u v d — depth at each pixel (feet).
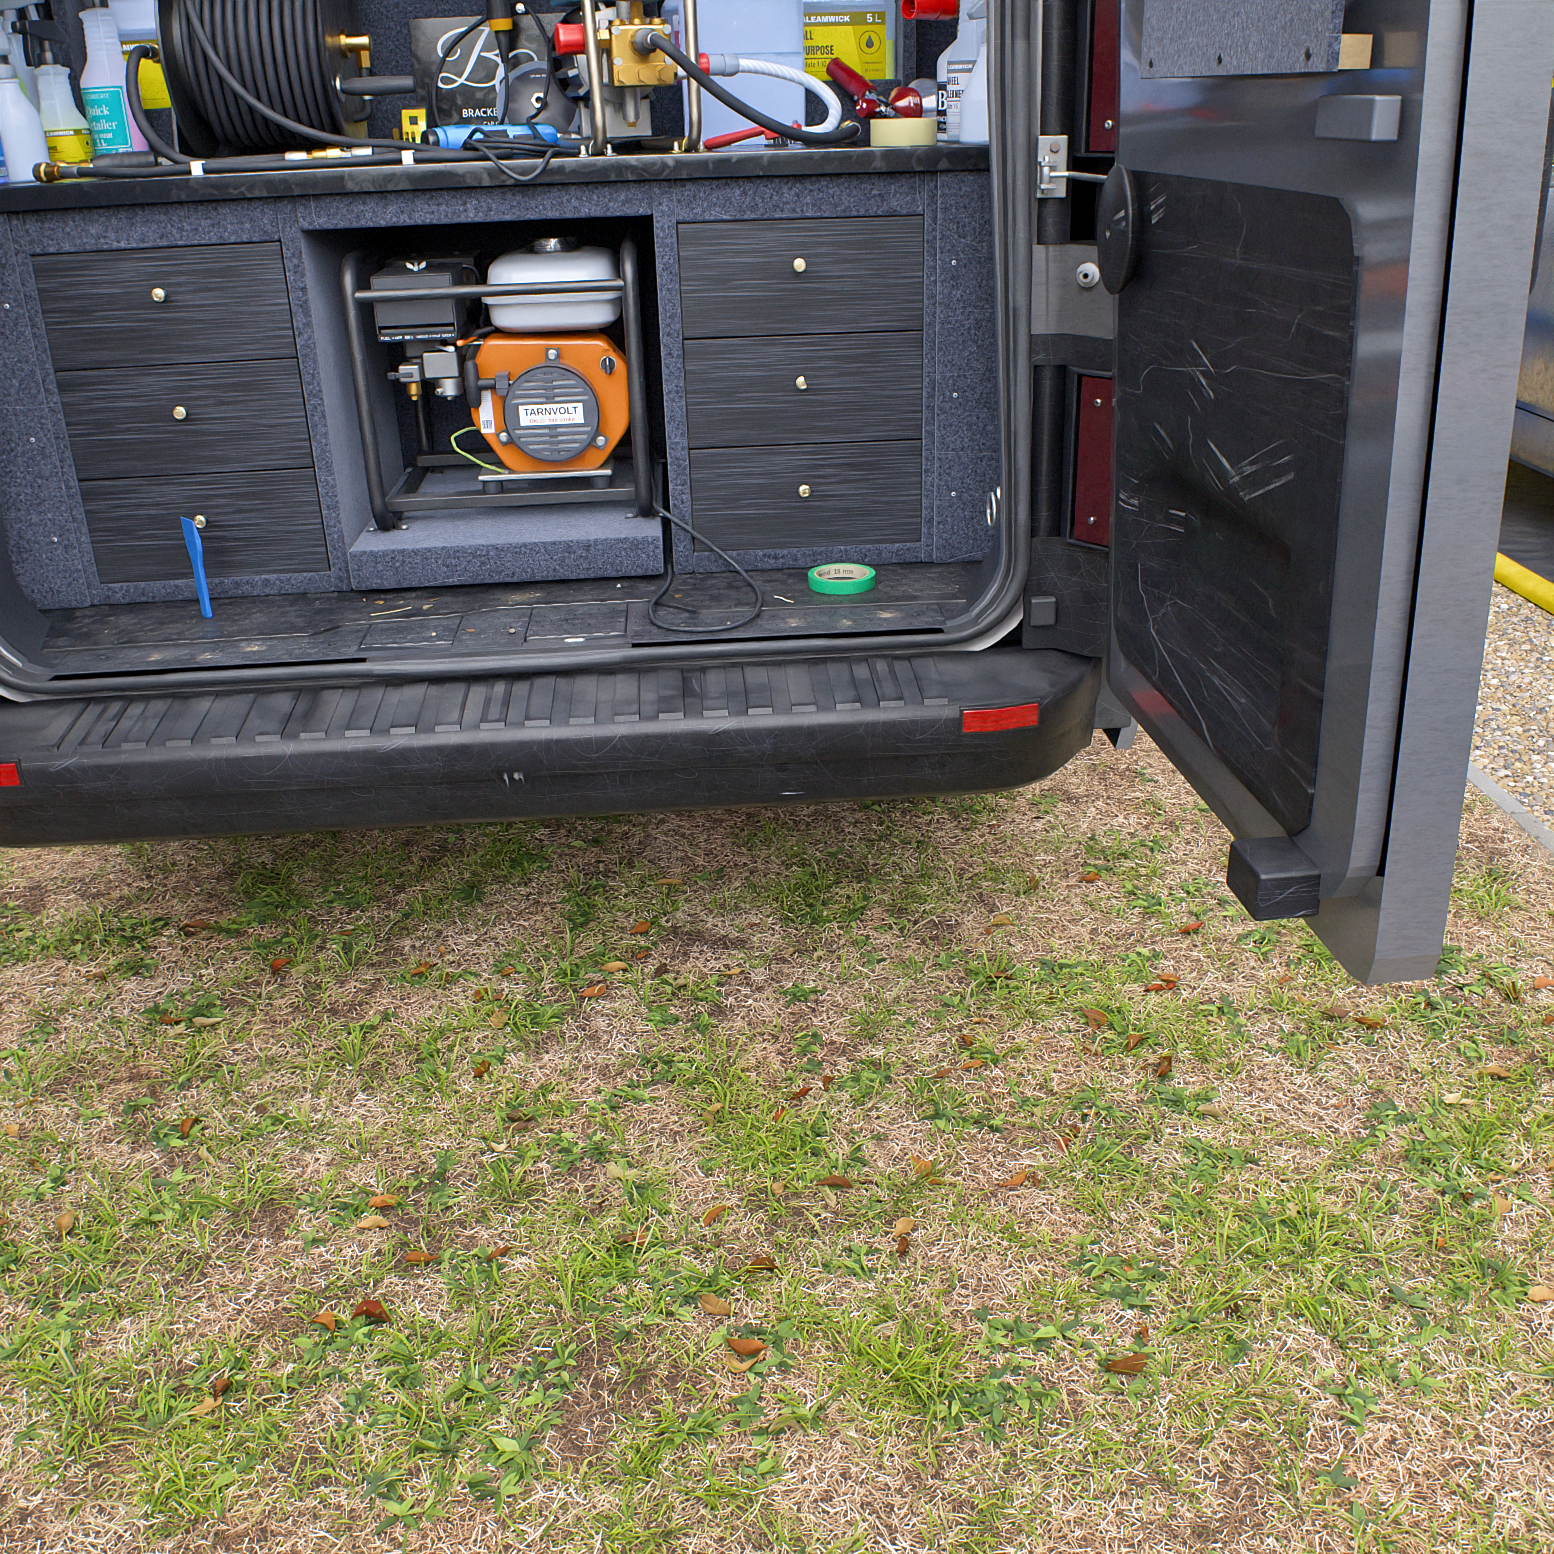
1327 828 3.992
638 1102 6.534
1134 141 4.857
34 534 7.080
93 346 6.777
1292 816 4.187
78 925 7.976
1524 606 12.336
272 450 7.048
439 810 6.356
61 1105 6.510
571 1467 4.767
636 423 7.235
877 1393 4.978
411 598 7.230
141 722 6.261
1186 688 4.988
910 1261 5.586
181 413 6.852
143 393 6.886
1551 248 13.105
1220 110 4.133
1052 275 6.136
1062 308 6.191
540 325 7.220
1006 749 6.423
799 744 6.284
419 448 8.727
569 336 7.369
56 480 6.980
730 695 6.392
